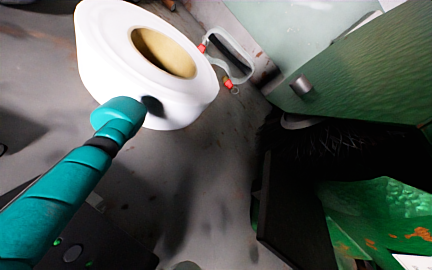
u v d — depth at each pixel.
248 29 0.440
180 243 0.122
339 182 0.115
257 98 0.445
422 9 0.082
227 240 0.150
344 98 0.078
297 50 0.428
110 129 0.064
